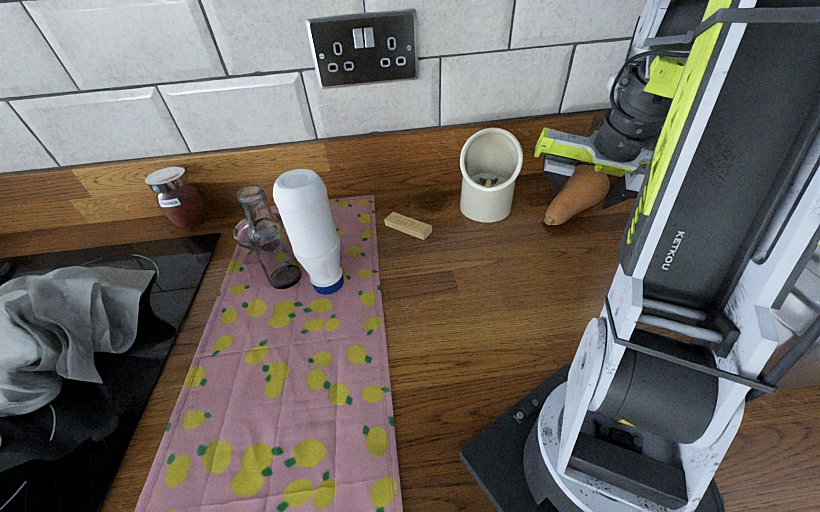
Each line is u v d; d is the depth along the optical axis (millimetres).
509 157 522
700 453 189
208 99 503
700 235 191
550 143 456
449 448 311
